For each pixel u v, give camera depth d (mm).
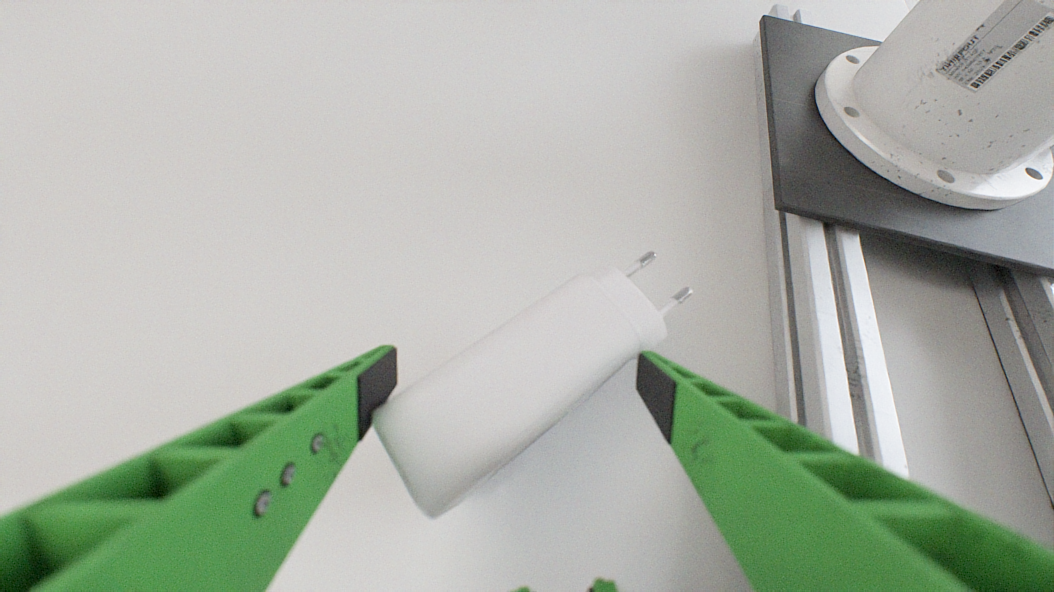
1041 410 178
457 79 265
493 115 251
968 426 181
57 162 203
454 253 199
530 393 97
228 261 186
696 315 196
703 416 81
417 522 143
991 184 194
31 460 141
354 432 90
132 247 184
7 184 194
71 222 187
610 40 304
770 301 201
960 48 170
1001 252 187
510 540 144
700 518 153
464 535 143
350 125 235
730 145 259
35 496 137
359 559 137
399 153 228
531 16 310
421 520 144
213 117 228
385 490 147
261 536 58
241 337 169
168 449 55
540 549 143
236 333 170
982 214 198
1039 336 185
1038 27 150
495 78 269
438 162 228
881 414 149
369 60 265
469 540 142
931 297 215
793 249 193
